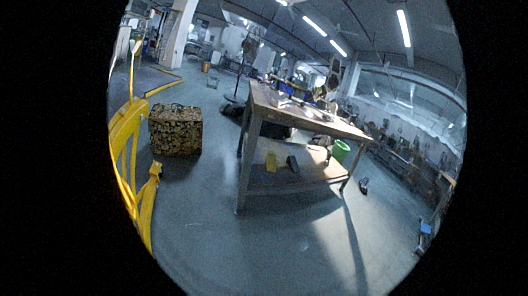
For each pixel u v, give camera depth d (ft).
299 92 9.865
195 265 0.425
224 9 15.860
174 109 1.830
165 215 0.669
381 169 6.527
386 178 5.261
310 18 11.378
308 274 0.950
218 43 26.393
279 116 1.271
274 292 0.588
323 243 1.573
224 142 3.324
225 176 2.269
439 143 3.255
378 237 1.545
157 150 1.331
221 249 0.928
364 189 3.465
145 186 0.543
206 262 0.595
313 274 0.950
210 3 14.237
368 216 2.353
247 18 18.117
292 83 8.953
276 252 1.257
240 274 0.710
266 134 4.133
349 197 3.131
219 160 2.585
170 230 0.556
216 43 26.143
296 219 2.024
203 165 2.146
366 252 1.226
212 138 3.161
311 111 2.357
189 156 2.068
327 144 5.795
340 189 3.339
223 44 25.811
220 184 2.010
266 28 20.114
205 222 1.154
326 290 0.616
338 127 1.973
